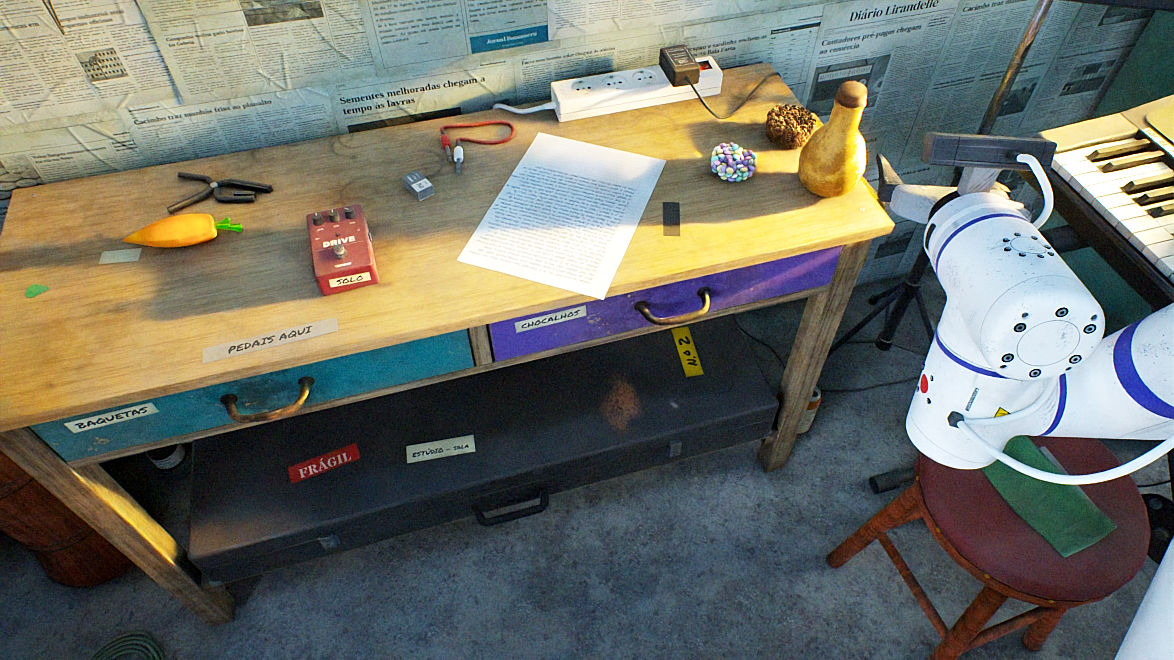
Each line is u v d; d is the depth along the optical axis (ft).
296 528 4.204
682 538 5.148
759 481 5.418
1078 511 3.596
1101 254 3.432
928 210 2.790
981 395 2.463
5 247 3.461
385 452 4.503
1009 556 3.491
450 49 3.892
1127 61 5.316
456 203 3.661
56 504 4.362
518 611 4.839
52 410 2.922
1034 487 3.692
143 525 3.849
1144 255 3.246
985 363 2.396
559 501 5.315
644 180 3.769
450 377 3.593
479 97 4.148
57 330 3.162
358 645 4.708
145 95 3.626
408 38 3.785
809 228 3.561
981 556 3.509
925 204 2.784
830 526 5.207
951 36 4.793
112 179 3.758
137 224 3.559
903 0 4.482
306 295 3.288
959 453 2.619
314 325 3.182
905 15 4.568
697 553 5.083
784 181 3.770
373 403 4.719
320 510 4.271
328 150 3.908
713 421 4.651
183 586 4.299
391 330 3.168
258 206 3.641
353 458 4.476
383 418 4.651
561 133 4.006
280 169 3.812
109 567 4.869
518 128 4.031
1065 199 3.556
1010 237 2.351
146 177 3.769
